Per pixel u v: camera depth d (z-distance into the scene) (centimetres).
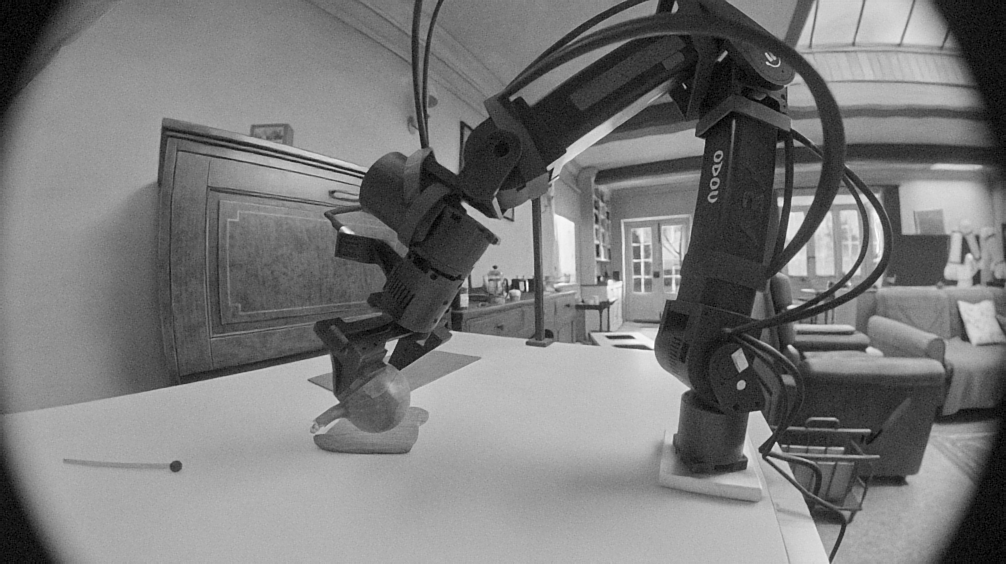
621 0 135.9
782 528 14.2
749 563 12.3
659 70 19.8
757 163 19.2
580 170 432.9
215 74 75.5
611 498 21.1
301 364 60.3
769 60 17.1
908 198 271.0
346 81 122.4
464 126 198.5
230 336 55.5
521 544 17.3
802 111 180.8
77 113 41.1
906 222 277.2
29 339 34.2
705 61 19.8
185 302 47.7
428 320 24.4
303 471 24.4
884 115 144.0
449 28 162.6
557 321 224.0
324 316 76.4
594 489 22.5
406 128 156.4
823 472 74.4
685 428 22.7
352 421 25.2
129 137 56.2
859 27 121.4
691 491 20.2
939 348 89.2
